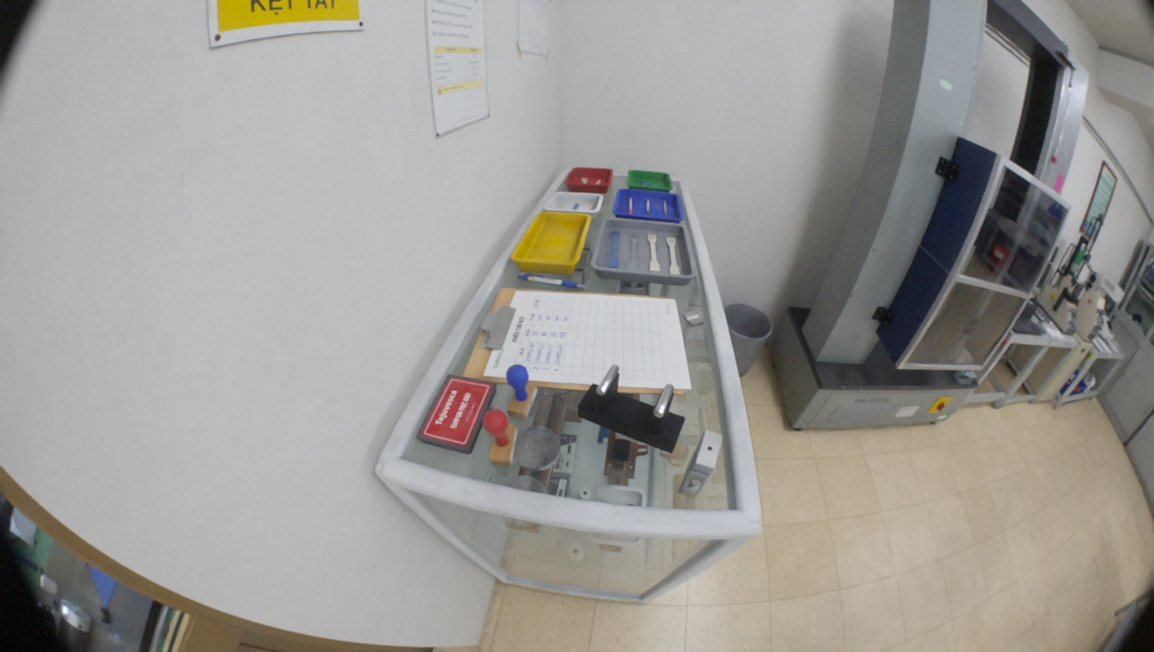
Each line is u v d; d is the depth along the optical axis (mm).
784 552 952
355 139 316
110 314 78
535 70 888
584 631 783
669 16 994
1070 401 1043
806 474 1204
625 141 1318
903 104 683
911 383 1116
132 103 65
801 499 1116
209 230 162
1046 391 1093
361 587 319
